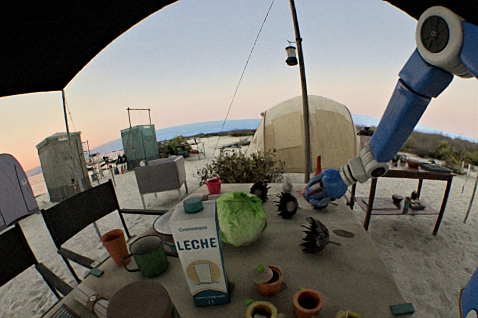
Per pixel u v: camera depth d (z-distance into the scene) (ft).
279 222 2.080
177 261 1.556
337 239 1.619
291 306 1.022
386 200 5.539
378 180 10.559
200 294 1.046
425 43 0.384
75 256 1.973
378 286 0.997
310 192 1.762
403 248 4.200
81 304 0.997
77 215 2.638
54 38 1.973
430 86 0.527
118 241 1.394
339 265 1.294
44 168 11.756
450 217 4.891
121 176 20.919
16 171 8.703
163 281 1.316
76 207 2.624
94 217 3.036
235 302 1.107
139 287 0.641
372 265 1.204
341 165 12.571
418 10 1.959
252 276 1.099
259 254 1.573
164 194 11.503
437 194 7.250
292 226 1.965
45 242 6.094
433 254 3.524
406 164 4.640
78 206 2.674
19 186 9.097
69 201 2.465
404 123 0.834
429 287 2.652
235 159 9.115
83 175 15.128
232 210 1.520
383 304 0.849
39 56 2.106
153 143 26.234
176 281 1.317
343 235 1.671
